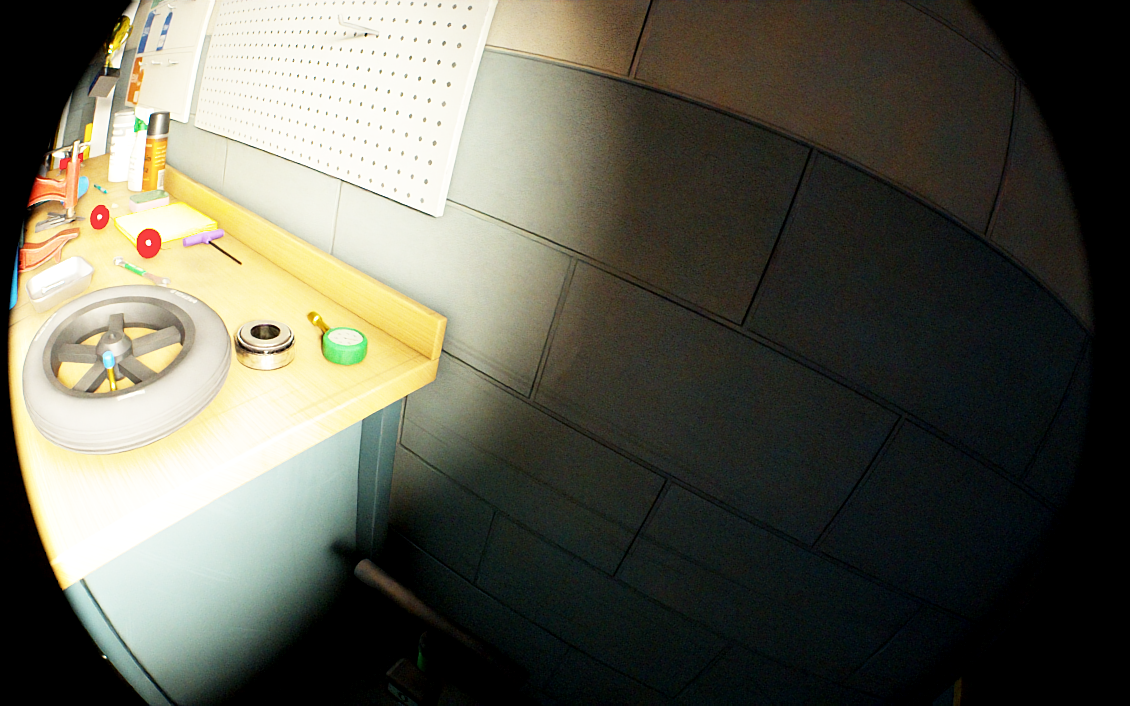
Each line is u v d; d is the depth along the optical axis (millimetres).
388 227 682
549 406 643
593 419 619
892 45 343
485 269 628
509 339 641
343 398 548
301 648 784
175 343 490
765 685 616
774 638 587
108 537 281
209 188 876
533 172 560
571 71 503
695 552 606
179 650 471
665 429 578
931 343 412
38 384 293
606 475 634
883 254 415
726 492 564
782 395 503
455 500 780
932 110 346
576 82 505
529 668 844
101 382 384
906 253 403
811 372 482
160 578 425
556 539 706
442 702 944
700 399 548
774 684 608
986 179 337
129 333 500
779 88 415
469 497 762
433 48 552
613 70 483
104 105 1201
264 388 516
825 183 424
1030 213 316
